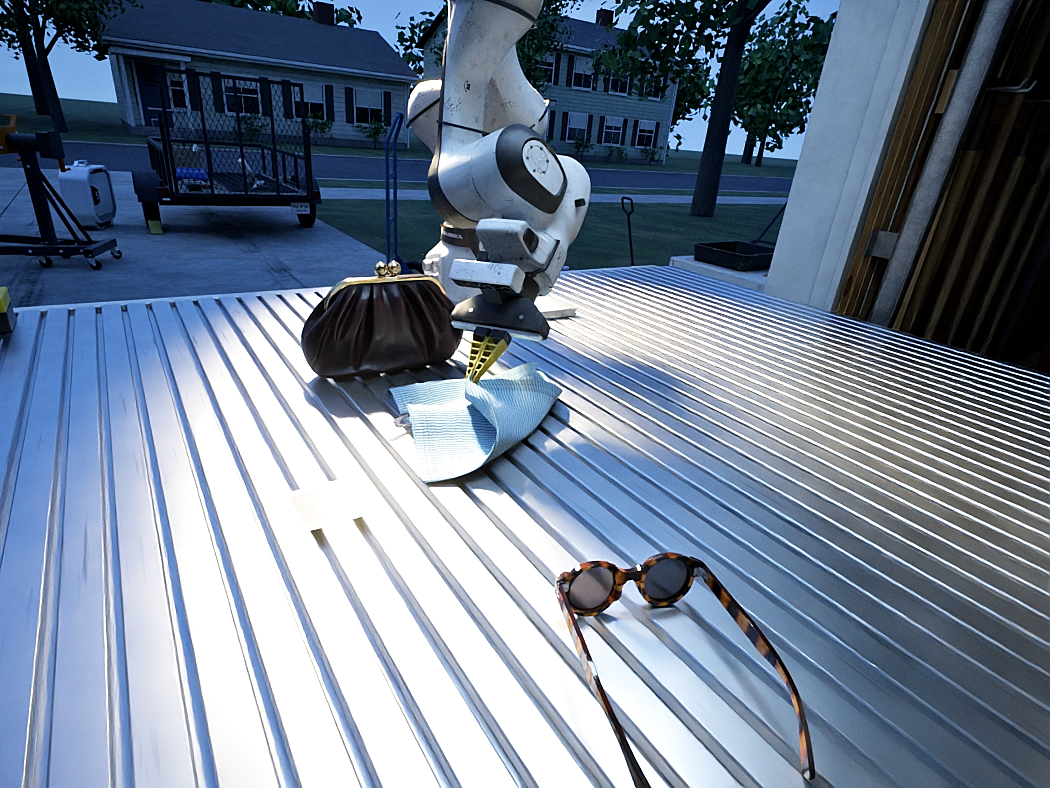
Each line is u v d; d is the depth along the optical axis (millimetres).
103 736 331
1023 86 1352
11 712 340
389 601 440
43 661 385
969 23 1501
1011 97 1374
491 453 601
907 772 348
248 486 581
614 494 596
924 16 1180
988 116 1326
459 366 886
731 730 364
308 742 336
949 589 504
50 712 354
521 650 407
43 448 593
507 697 373
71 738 329
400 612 431
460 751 338
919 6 1184
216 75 4863
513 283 657
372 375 828
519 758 338
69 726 335
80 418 654
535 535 525
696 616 455
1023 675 423
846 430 781
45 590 428
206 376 784
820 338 1171
